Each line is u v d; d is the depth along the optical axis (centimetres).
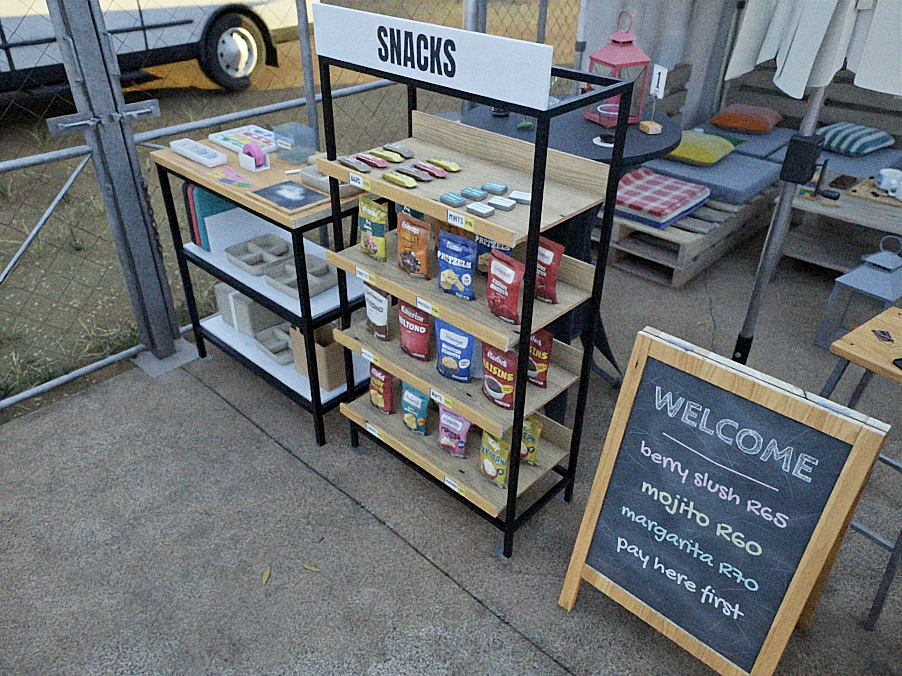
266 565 216.2
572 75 173.5
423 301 188.5
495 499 209.7
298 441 263.3
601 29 380.4
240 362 280.6
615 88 160.4
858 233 418.6
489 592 208.8
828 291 362.8
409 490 242.8
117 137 257.9
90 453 257.3
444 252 189.6
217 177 238.9
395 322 235.2
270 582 211.1
